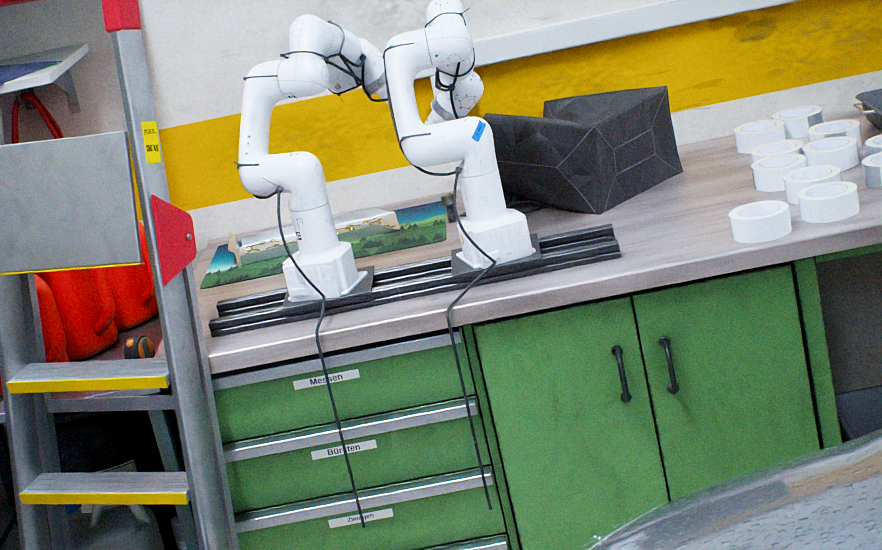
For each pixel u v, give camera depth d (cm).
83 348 369.3
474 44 397.0
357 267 363.8
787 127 390.3
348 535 343.6
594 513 340.1
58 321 351.6
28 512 338.4
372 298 335.1
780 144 371.2
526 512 340.1
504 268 332.5
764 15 399.0
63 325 367.5
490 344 329.4
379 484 340.2
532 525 340.9
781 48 401.3
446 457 338.4
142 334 381.1
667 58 402.0
